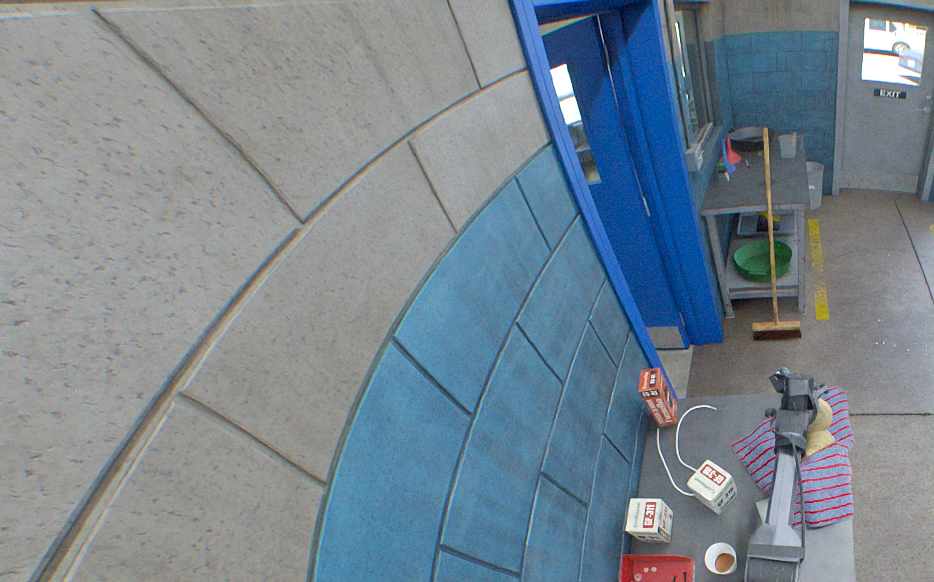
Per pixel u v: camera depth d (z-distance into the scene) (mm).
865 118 2624
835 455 1120
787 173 1947
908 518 2019
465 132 278
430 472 382
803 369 2404
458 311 406
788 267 2442
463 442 453
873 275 2785
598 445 900
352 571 233
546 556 663
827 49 1885
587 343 823
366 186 156
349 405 233
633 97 996
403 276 280
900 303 2656
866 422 2248
